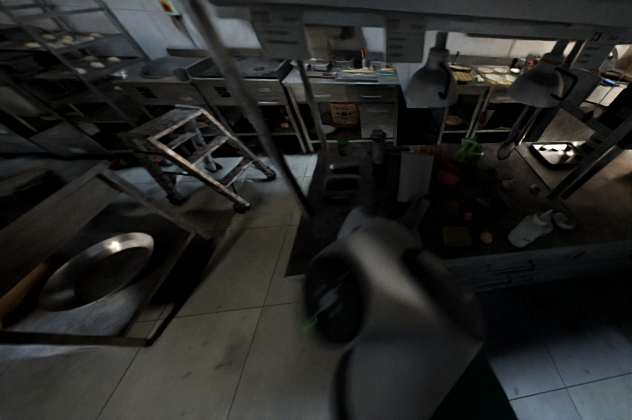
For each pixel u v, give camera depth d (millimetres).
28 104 1581
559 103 893
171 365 1030
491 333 1213
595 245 785
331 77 1792
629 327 1282
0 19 1678
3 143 1805
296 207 1768
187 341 1099
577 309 1336
